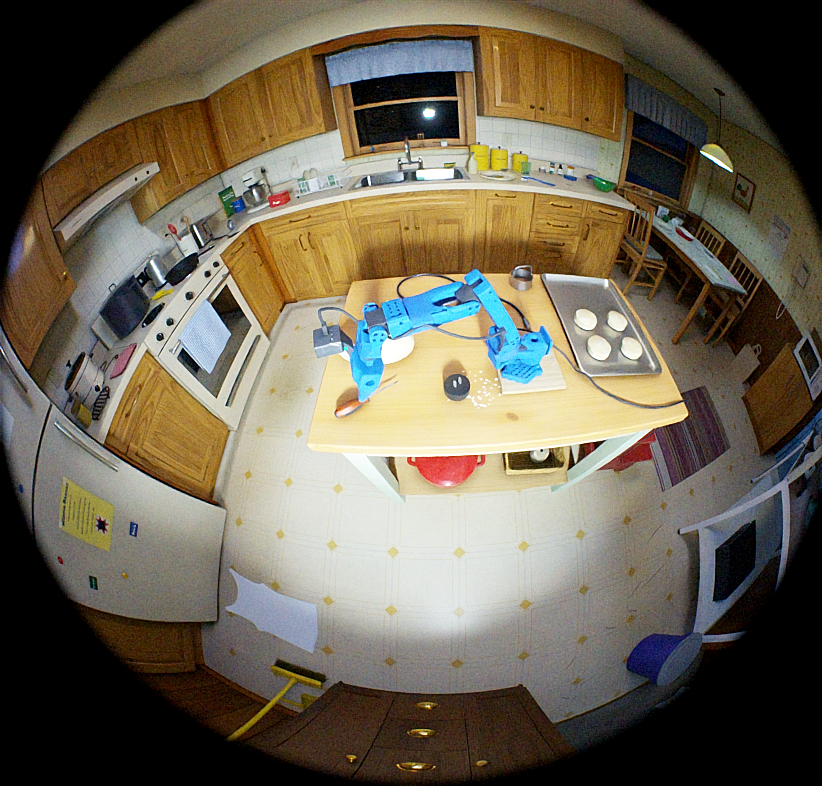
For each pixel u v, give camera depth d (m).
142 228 0.961
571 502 1.072
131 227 0.855
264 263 1.807
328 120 1.319
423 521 1.117
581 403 0.484
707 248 1.439
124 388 0.635
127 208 0.760
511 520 1.072
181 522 0.750
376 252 1.836
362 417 0.514
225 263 1.357
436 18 0.599
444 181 1.432
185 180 1.034
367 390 0.407
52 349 0.346
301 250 1.795
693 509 0.813
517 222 1.603
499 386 0.530
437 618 0.803
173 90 0.451
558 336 0.601
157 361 0.877
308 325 2.050
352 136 1.612
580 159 1.565
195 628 0.542
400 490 1.020
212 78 0.658
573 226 1.558
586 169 1.605
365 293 0.767
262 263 1.733
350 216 1.602
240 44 0.483
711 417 1.124
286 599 0.843
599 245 1.638
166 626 0.341
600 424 0.448
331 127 1.394
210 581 0.761
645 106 0.872
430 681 0.563
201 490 1.046
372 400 0.537
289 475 1.292
